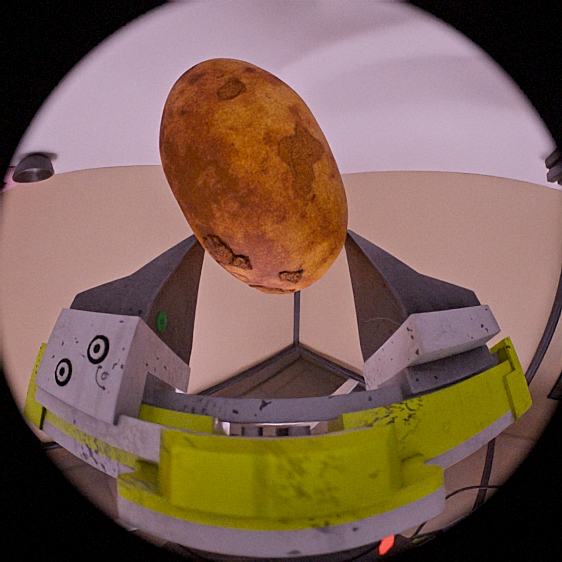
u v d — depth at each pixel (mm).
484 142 185
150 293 52
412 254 520
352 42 90
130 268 419
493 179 308
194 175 59
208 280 586
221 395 1705
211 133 51
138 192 395
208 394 626
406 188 489
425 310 52
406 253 532
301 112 58
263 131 53
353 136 306
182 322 70
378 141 312
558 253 201
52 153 151
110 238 370
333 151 402
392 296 57
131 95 127
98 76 73
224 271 619
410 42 71
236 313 679
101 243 355
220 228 68
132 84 109
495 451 738
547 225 217
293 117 56
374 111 207
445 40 52
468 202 375
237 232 68
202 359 611
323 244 77
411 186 478
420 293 56
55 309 281
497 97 81
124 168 352
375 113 212
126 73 89
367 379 71
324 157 66
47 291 262
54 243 265
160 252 470
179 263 69
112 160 294
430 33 52
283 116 54
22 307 206
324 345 822
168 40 71
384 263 71
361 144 341
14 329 183
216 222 67
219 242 71
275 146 55
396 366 53
